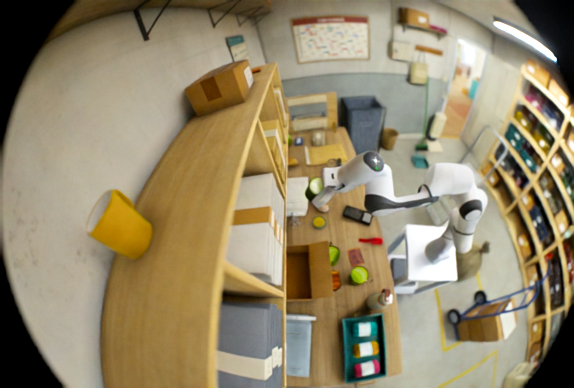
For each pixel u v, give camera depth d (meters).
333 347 0.659
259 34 1.503
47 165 0.081
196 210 0.243
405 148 2.594
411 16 0.983
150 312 0.154
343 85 2.076
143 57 0.263
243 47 1.025
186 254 0.200
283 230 0.609
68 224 0.130
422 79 1.707
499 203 1.503
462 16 0.698
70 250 0.125
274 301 0.471
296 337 0.696
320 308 0.792
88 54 0.095
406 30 1.269
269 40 1.578
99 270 0.181
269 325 0.334
